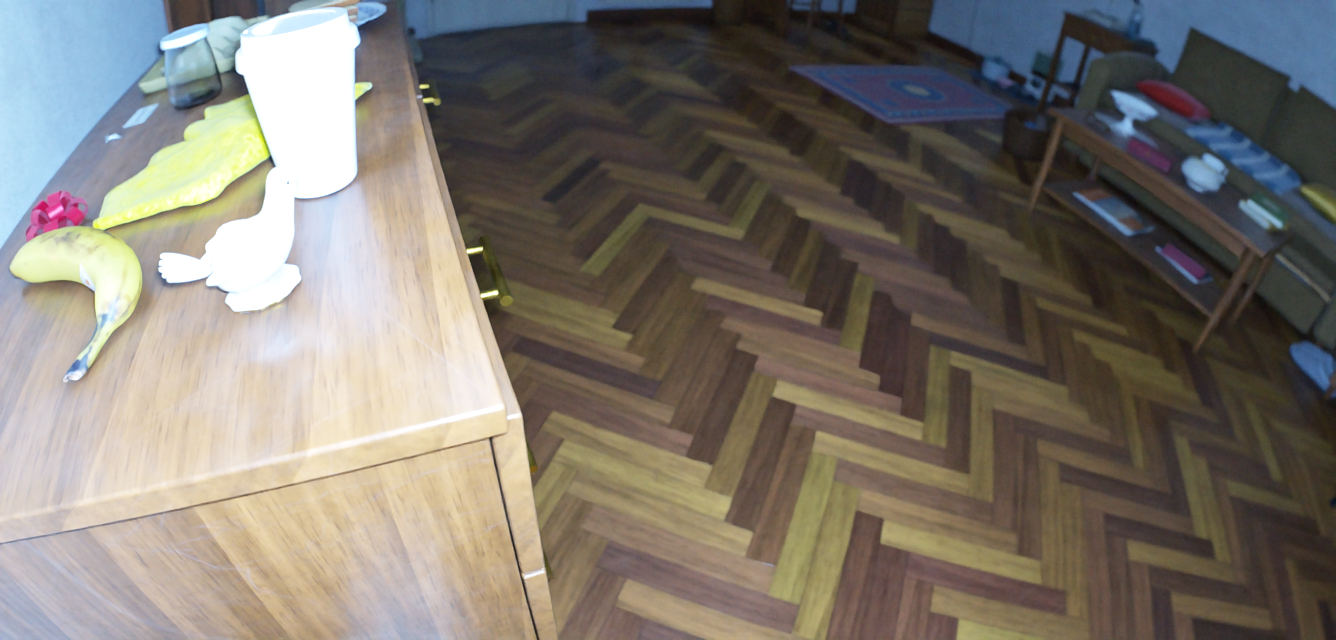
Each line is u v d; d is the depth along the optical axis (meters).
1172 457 1.216
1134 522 1.072
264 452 0.241
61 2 0.445
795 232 1.818
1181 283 1.604
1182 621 0.879
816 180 2.101
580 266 1.600
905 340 1.479
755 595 0.952
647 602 0.930
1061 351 1.497
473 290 0.380
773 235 1.794
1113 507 1.104
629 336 1.411
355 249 0.364
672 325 1.452
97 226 0.356
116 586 0.246
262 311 0.312
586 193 1.896
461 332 0.314
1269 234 1.361
